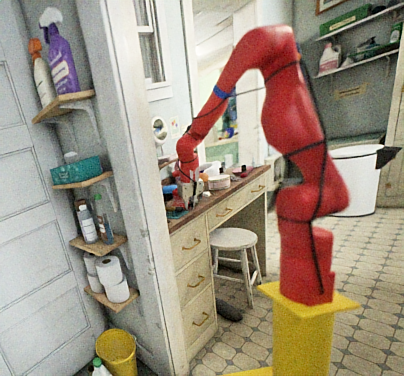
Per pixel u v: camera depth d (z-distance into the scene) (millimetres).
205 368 1121
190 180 896
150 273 872
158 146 1473
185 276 1046
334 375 943
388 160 1727
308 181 534
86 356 1320
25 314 1078
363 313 1144
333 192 471
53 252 1127
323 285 538
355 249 1564
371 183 1790
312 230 491
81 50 746
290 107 498
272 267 1638
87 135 895
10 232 988
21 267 1049
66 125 945
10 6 870
